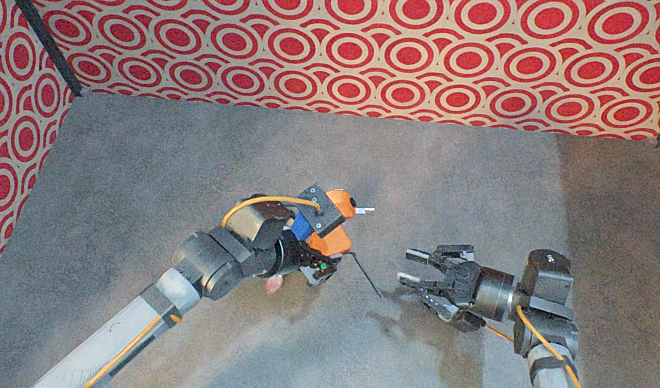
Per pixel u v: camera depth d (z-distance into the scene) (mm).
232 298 1093
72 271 1125
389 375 1014
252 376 1015
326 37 1122
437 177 1234
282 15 1086
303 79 1239
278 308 1081
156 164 1259
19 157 1174
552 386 662
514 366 1020
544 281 761
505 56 1109
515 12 1014
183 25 1141
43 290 1105
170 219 1185
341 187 1223
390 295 1093
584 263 1124
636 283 1101
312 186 806
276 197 713
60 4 1132
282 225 731
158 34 1172
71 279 1116
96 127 1315
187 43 1185
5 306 1088
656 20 993
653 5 967
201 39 1170
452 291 852
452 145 1279
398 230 1167
